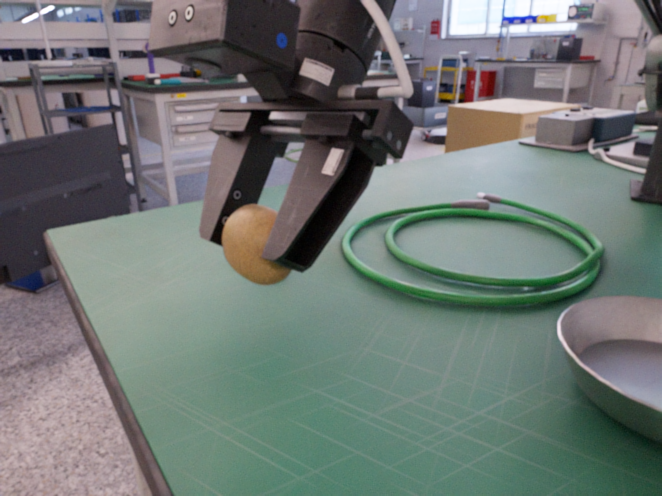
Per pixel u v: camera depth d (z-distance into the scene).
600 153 0.743
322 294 0.354
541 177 0.656
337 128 0.247
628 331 0.277
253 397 0.251
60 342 1.684
